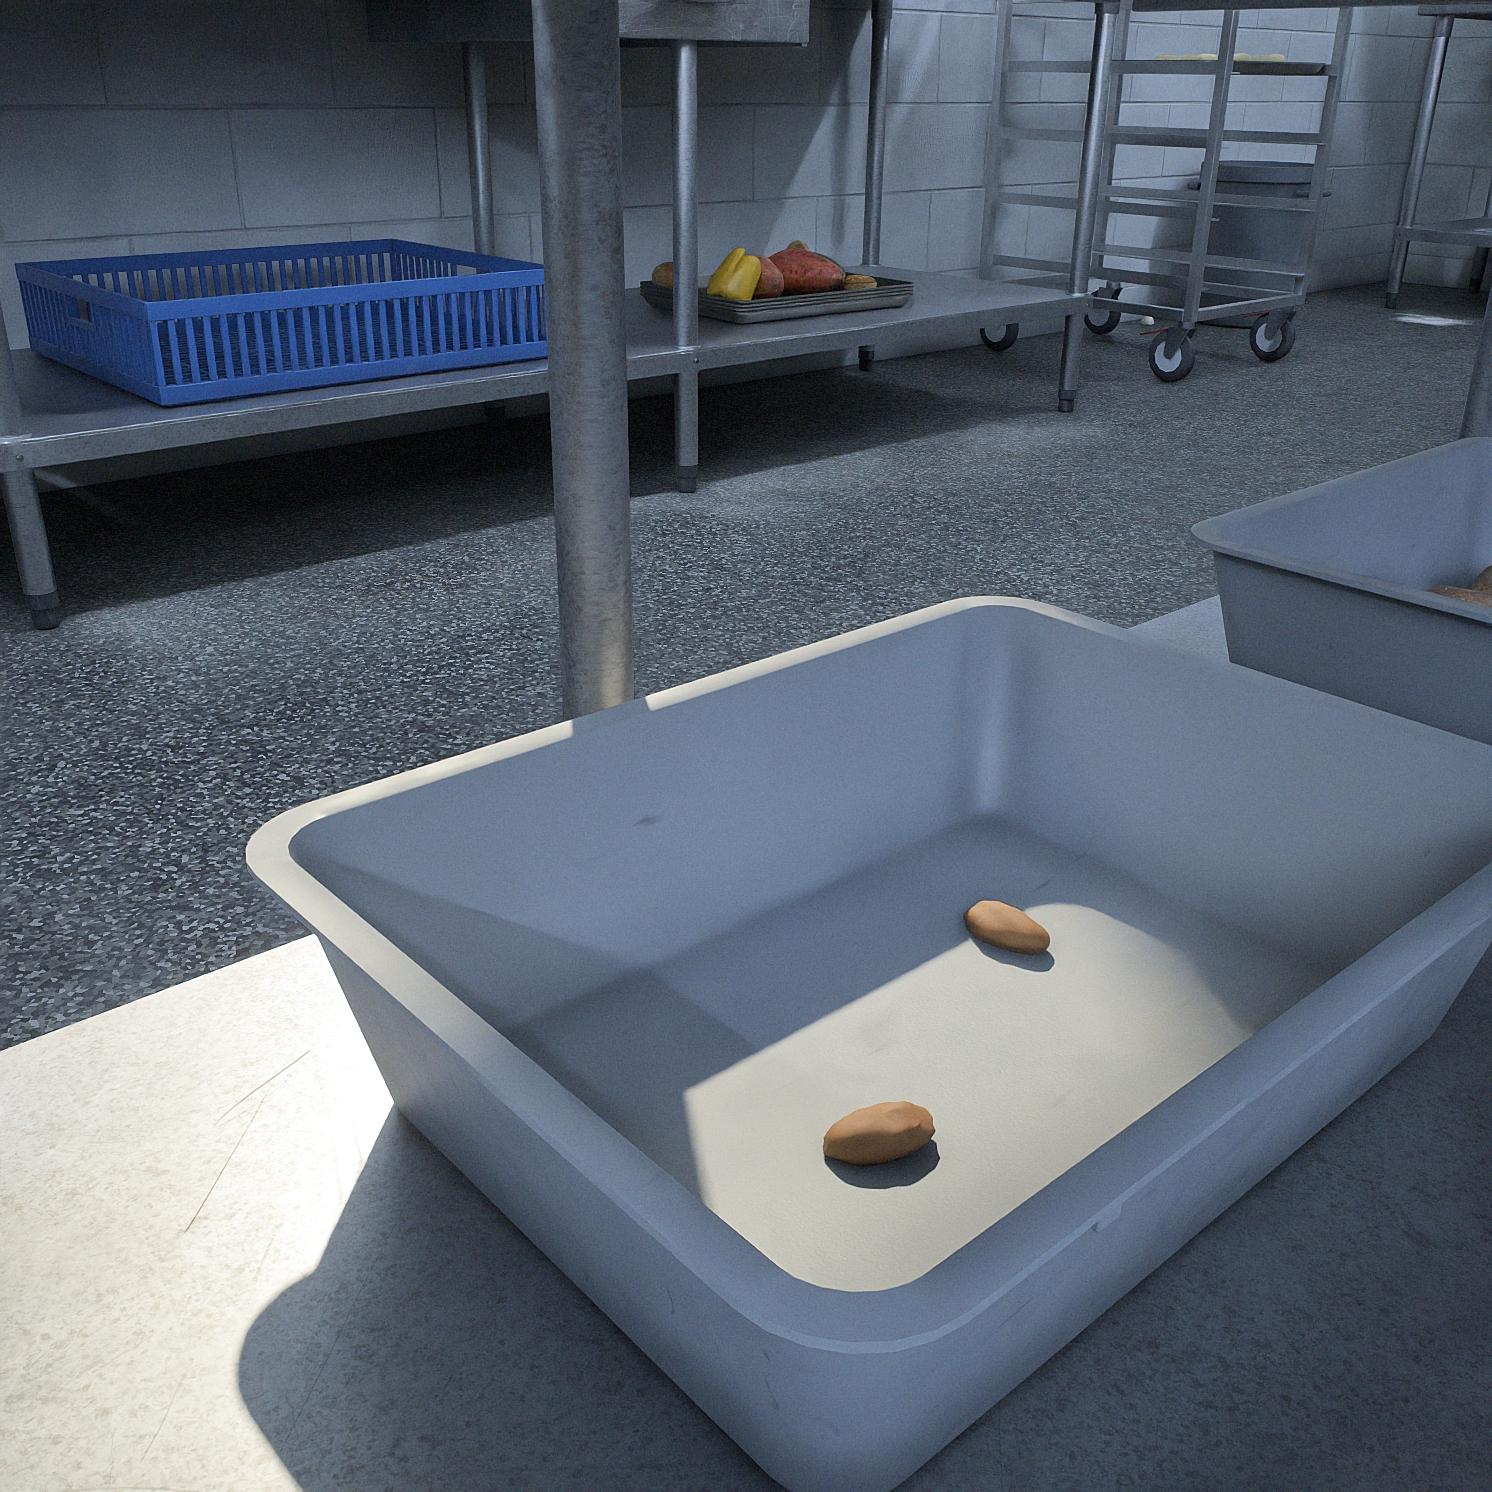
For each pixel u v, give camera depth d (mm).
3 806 1447
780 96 3288
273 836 608
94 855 1360
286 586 2071
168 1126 637
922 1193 599
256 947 1221
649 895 748
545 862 703
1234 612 1037
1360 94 4894
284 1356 524
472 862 676
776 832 801
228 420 1957
